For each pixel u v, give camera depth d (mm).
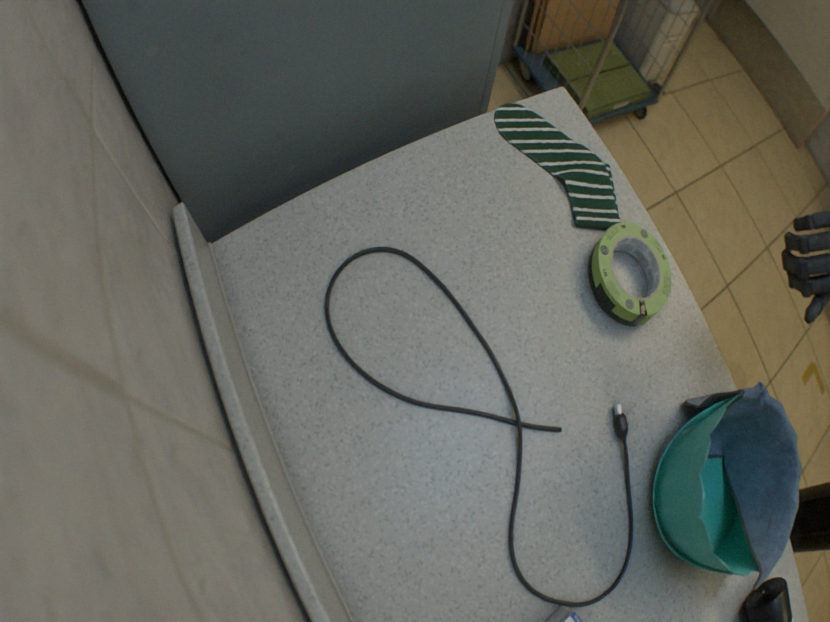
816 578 1296
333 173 719
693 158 1863
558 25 1667
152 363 290
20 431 113
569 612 446
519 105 686
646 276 615
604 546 504
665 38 1563
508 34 1762
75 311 191
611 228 592
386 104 649
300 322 561
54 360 156
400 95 648
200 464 311
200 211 610
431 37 576
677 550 475
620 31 1827
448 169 640
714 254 1712
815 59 1616
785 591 417
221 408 440
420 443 530
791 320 1660
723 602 481
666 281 576
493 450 533
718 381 577
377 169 633
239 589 271
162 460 245
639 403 561
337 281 580
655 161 1825
